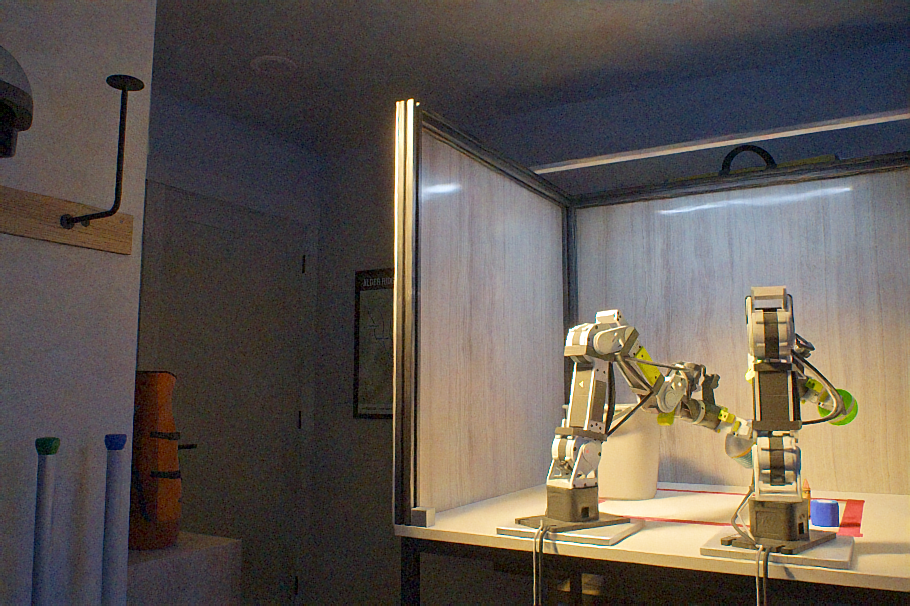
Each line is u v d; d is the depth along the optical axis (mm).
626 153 2101
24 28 1486
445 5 2420
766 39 2641
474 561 3267
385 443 3568
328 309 3831
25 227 1449
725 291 2273
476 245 1987
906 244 2039
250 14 2474
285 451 3626
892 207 2065
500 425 2046
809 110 2762
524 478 2159
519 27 2569
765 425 1354
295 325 3742
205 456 3213
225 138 3407
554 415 2378
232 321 3396
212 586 1862
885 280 2056
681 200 2370
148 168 3006
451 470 1806
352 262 3783
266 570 3480
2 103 1267
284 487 3604
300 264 3801
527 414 2202
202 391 3222
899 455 1995
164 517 1841
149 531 1823
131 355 1664
